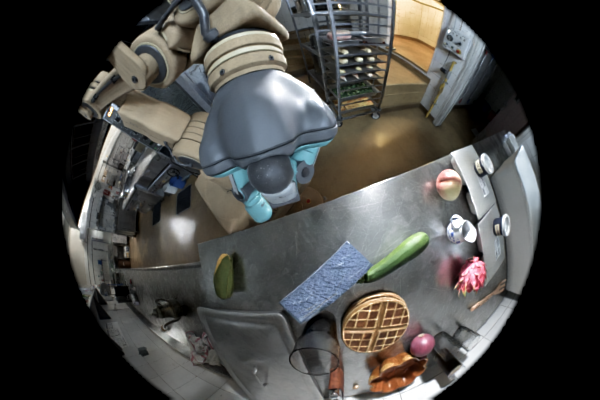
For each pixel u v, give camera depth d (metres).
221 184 0.368
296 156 0.123
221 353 0.220
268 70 0.059
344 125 1.598
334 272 0.248
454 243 0.211
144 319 0.505
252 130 0.054
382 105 1.411
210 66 0.051
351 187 1.382
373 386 0.107
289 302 0.247
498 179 0.161
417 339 0.156
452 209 0.255
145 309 0.585
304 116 0.071
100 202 1.165
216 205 0.433
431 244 0.254
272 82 0.058
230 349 0.222
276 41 0.052
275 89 0.058
